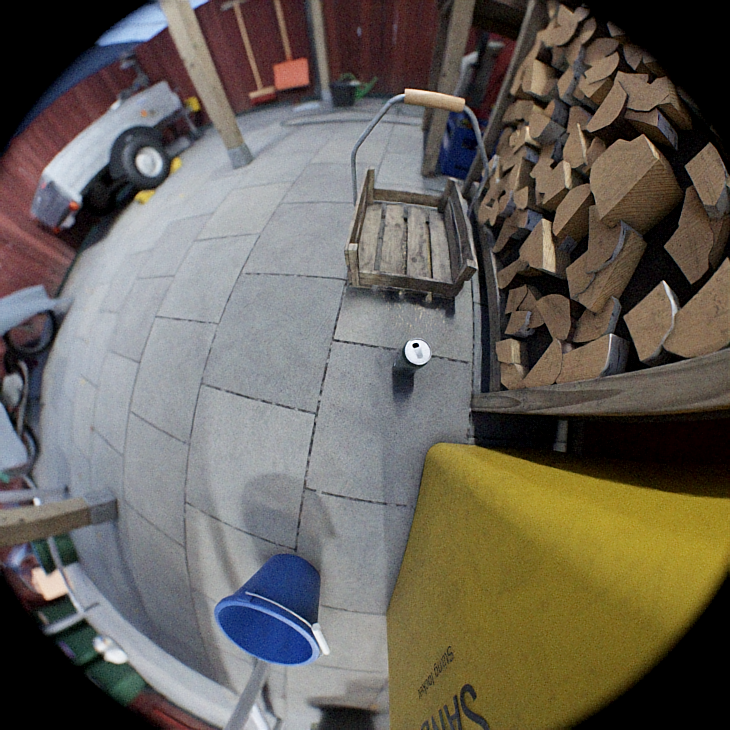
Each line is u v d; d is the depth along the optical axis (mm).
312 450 430
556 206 211
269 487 407
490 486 175
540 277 302
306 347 487
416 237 537
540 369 245
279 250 567
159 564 314
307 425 443
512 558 99
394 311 506
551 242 223
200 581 317
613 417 245
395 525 384
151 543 334
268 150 801
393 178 662
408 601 236
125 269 619
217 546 358
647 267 92
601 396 134
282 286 532
